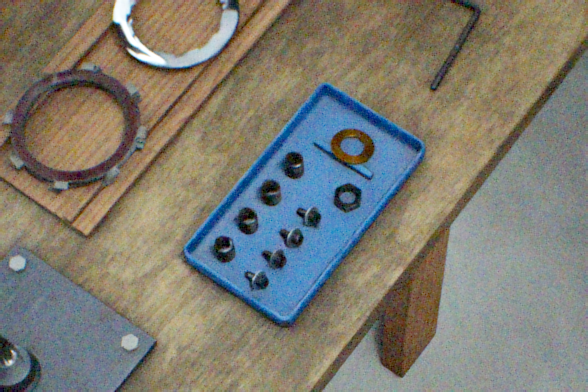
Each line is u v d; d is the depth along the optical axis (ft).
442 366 6.649
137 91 3.869
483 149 3.855
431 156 3.852
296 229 3.728
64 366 3.642
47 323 3.685
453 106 3.904
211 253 3.760
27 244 3.796
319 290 3.709
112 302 3.729
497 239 6.869
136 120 3.832
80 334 3.672
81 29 4.004
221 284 3.711
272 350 3.669
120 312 3.719
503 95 3.912
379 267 3.742
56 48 4.008
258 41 3.996
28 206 3.836
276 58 3.975
